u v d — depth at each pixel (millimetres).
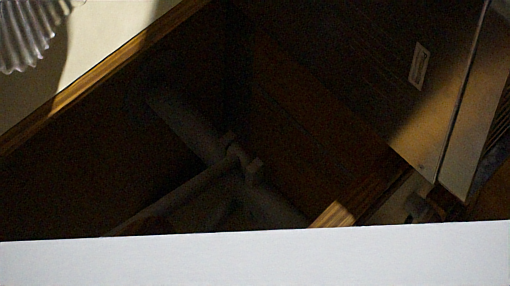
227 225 2605
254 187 2143
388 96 1491
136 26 841
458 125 1394
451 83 1362
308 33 1578
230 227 2602
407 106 1466
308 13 1551
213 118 2678
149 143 2474
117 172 2425
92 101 2173
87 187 2351
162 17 866
